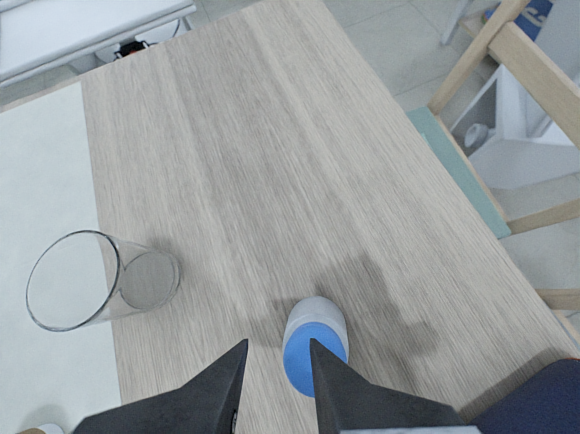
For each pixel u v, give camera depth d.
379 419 0.063
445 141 0.590
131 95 0.359
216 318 0.246
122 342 0.248
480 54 0.479
